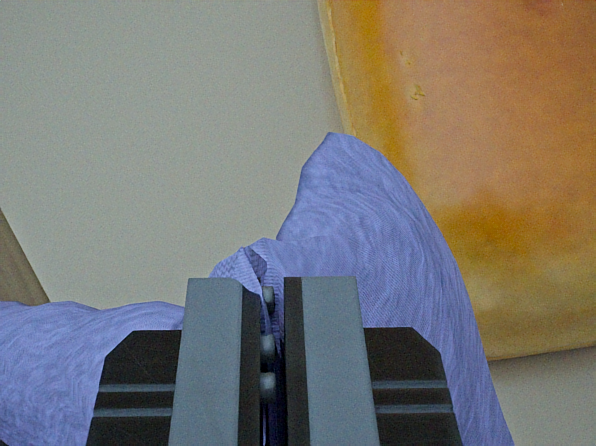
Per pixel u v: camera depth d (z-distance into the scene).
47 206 0.292
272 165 0.294
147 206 0.292
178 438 0.104
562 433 0.270
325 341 0.118
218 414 0.107
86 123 0.300
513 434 0.270
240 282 0.129
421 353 0.125
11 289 0.288
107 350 0.170
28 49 0.307
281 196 0.291
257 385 0.111
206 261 0.286
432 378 0.120
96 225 0.290
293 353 0.116
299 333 0.120
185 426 0.106
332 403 0.109
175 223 0.290
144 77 0.304
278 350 0.130
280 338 0.137
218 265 0.135
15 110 0.301
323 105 0.299
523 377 0.275
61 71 0.305
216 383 0.112
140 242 0.289
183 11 0.310
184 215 0.291
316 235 0.159
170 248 0.288
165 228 0.290
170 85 0.303
